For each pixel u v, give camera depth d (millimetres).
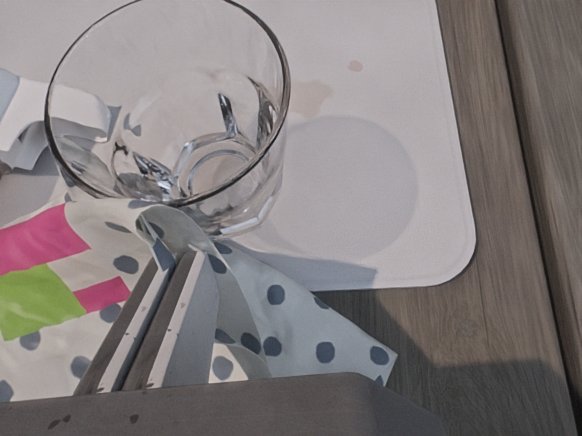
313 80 234
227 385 65
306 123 226
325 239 205
